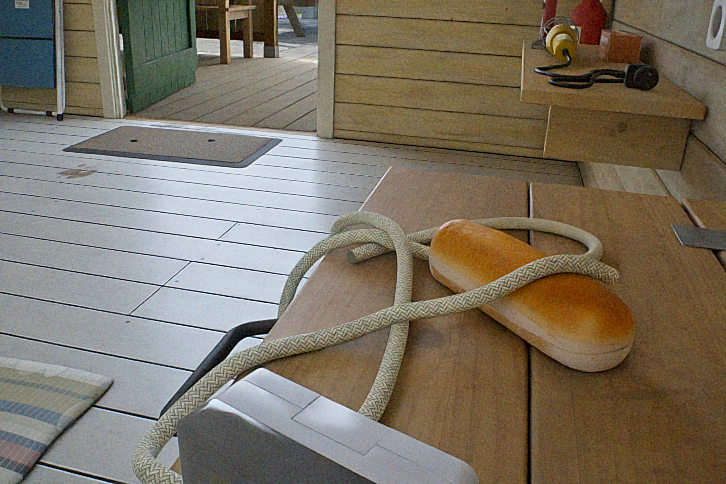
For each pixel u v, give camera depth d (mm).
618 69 1236
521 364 355
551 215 584
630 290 447
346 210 1866
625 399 328
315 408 186
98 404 998
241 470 160
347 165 2301
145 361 1117
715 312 420
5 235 1599
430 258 444
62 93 2778
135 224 1702
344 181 2125
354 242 479
